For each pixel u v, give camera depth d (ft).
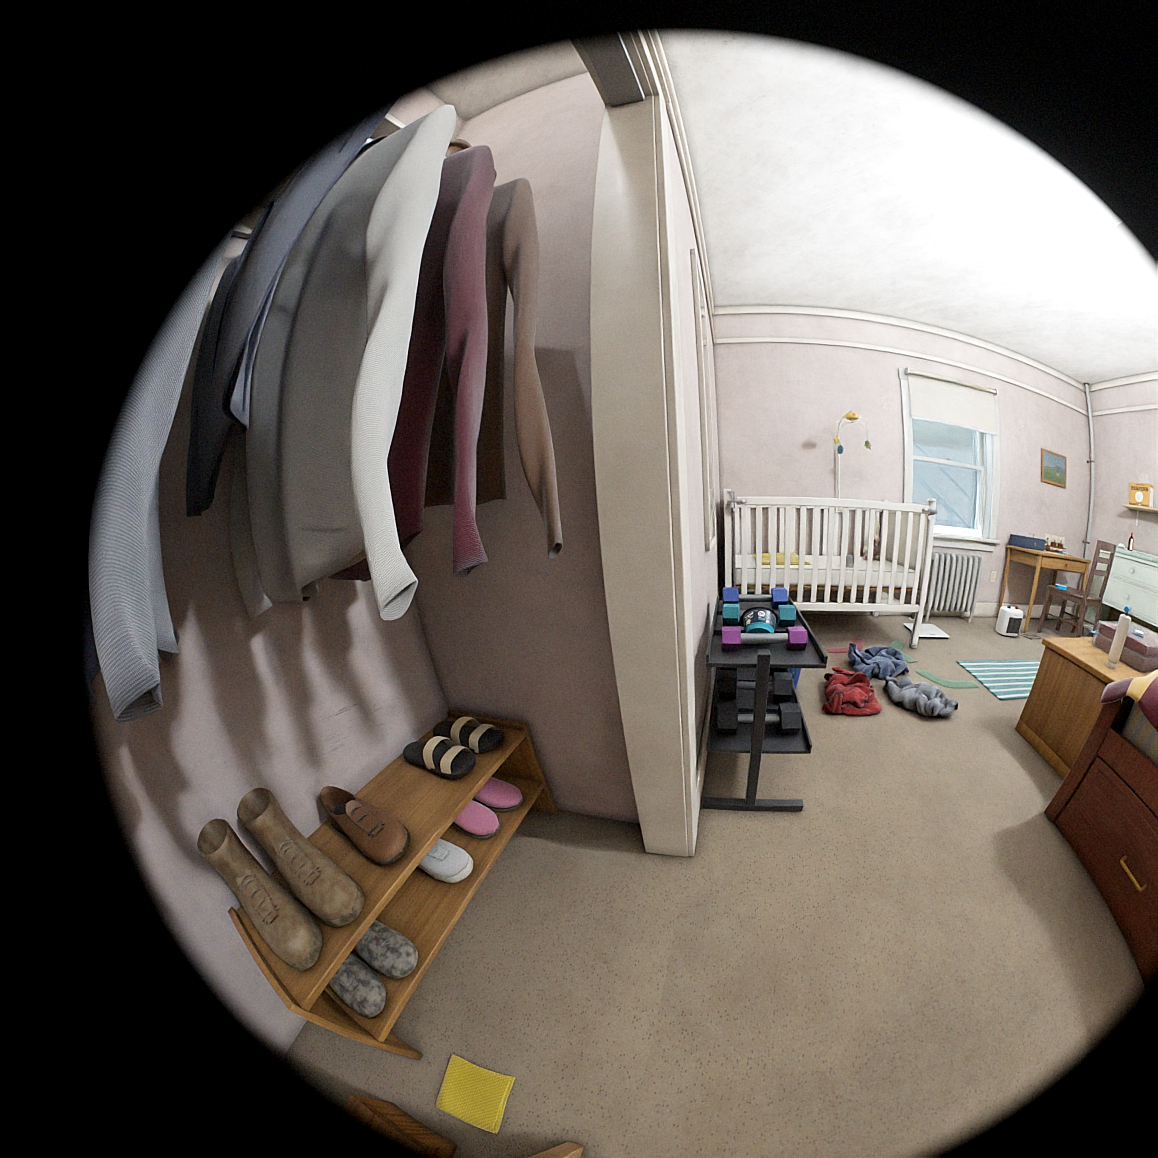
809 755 3.736
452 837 2.070
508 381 1.752
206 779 0.526
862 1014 1.015
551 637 2.348
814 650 2.743
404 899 1.414
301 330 0.370
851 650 5.780
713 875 2.347
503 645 2.454
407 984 0.835
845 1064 0.699
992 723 3.611
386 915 1.236
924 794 2.803
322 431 0.553
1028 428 5.833
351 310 0.421
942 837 2.235
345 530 0.678
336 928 0.682
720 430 7.857
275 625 1.193
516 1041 0.894
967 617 8.146
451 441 1.298
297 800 1.162
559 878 2.288
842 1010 1.087
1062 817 1.688
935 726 3.855
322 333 0.418
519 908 1.949
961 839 2.135
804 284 5.171
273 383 0.505
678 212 1.627
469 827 2.096
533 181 1.034
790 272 4.790
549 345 1.638
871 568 6.318
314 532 0.657
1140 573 3.526
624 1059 0.898
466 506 0.915
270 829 0.709
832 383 6.902
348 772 1.655
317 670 1.516
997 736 3.330
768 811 2.991
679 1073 0.813
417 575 2.390
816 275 4.741
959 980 0.961
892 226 2.596
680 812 2.324
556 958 1.583
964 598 7.477
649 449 1.513
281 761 1.118
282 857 0.699
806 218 3.005
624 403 1.447
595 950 1.686
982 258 2.352
